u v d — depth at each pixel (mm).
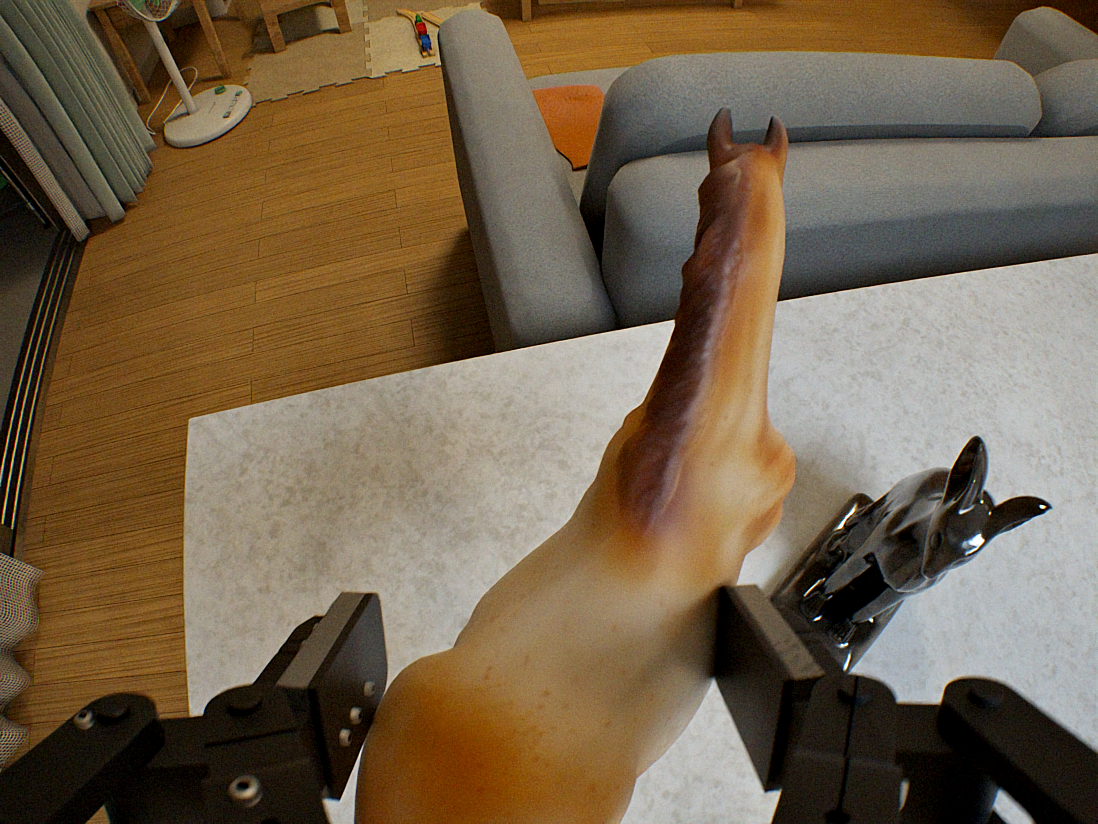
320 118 1774
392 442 349
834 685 77
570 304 677
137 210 1613
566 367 371
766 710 88
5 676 886
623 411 356
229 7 2296
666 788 259
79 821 53
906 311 391
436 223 1519
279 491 335
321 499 332
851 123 609
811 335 381
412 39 1988
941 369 368
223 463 344
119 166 1522
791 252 612
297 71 1921
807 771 54
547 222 737
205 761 68
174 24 2224
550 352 377
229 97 1814
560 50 1932
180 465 1204
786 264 628
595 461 341
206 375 1313
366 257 1469
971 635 284
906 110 606
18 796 52
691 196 563
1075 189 617
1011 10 2343
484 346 1332
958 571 303
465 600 305
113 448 1225
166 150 1754
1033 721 61
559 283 690
